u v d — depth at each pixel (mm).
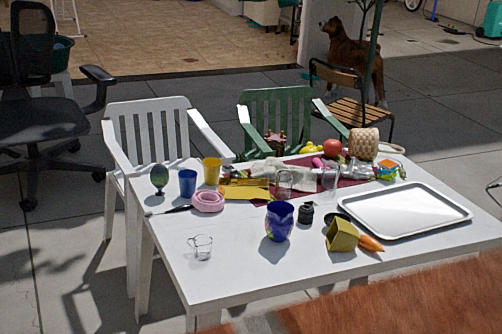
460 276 153
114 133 2874
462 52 6857
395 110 5107
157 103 2924
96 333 2537
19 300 2707
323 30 5064
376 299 167
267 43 6889
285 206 1971
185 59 6161
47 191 3585
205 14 8054
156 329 2570
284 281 1775
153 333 2548
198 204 2087
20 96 3770
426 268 160
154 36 6903
